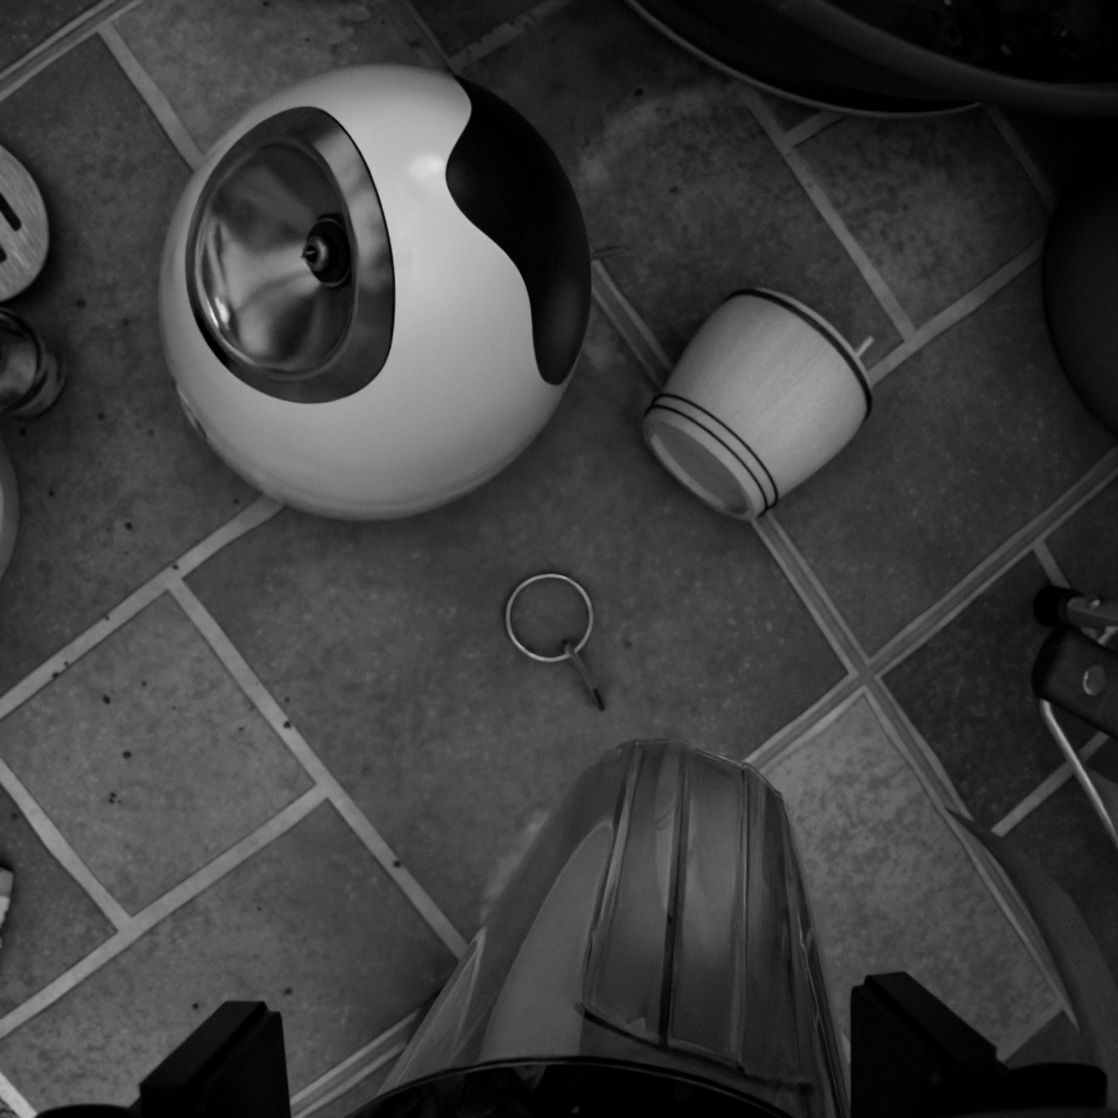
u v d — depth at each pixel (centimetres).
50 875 50.1
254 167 31.8
